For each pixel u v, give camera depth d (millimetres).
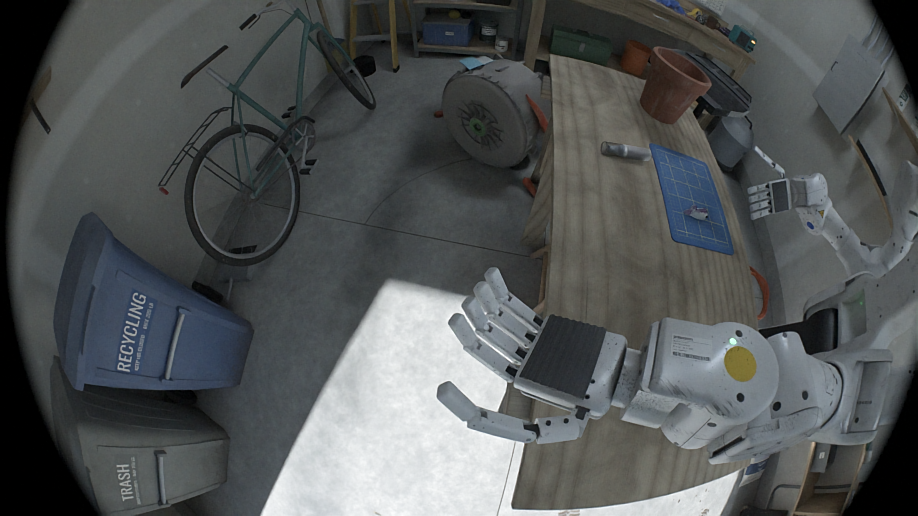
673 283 436
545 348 223
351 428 890
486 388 995
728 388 109
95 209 369
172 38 508
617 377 187
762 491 482
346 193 1407
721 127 1424
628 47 1617
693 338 148
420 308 1141
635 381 168
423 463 842
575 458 308
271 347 1015
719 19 1206
